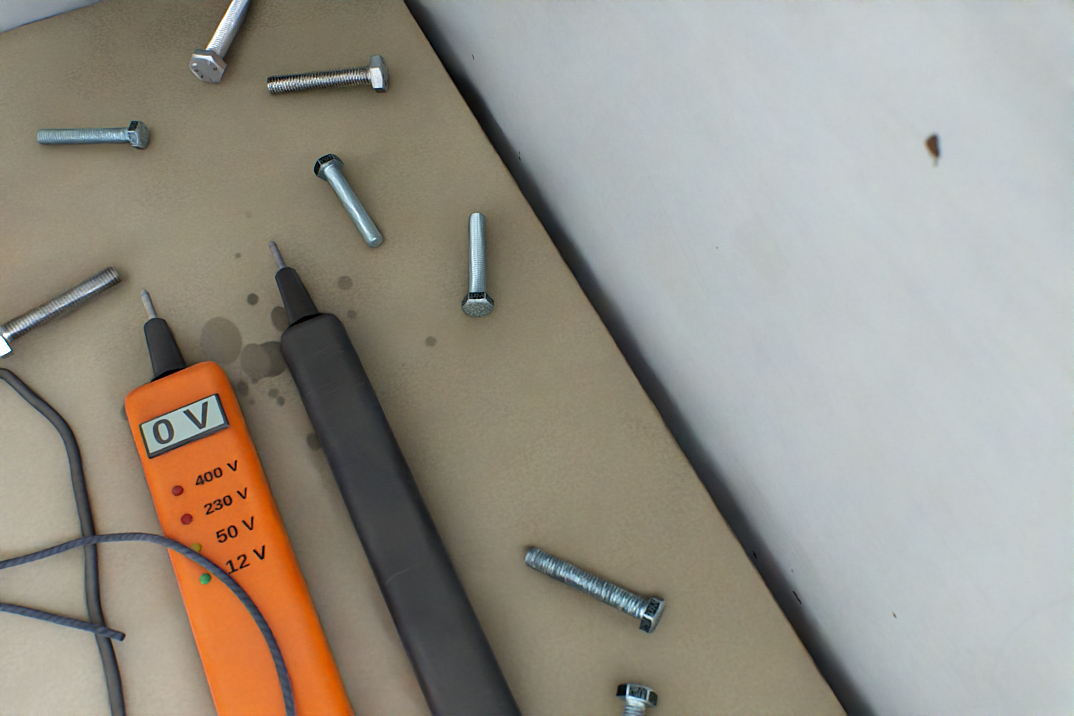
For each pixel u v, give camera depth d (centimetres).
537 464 42.4
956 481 26.0
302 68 55.1
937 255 23.0
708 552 40.2
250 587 37.6
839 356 29.1
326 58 55.4
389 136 52.3
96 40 56.8
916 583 30.2
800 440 33.9
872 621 34.3
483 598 39.5
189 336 46.3
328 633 39.0
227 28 55.3
